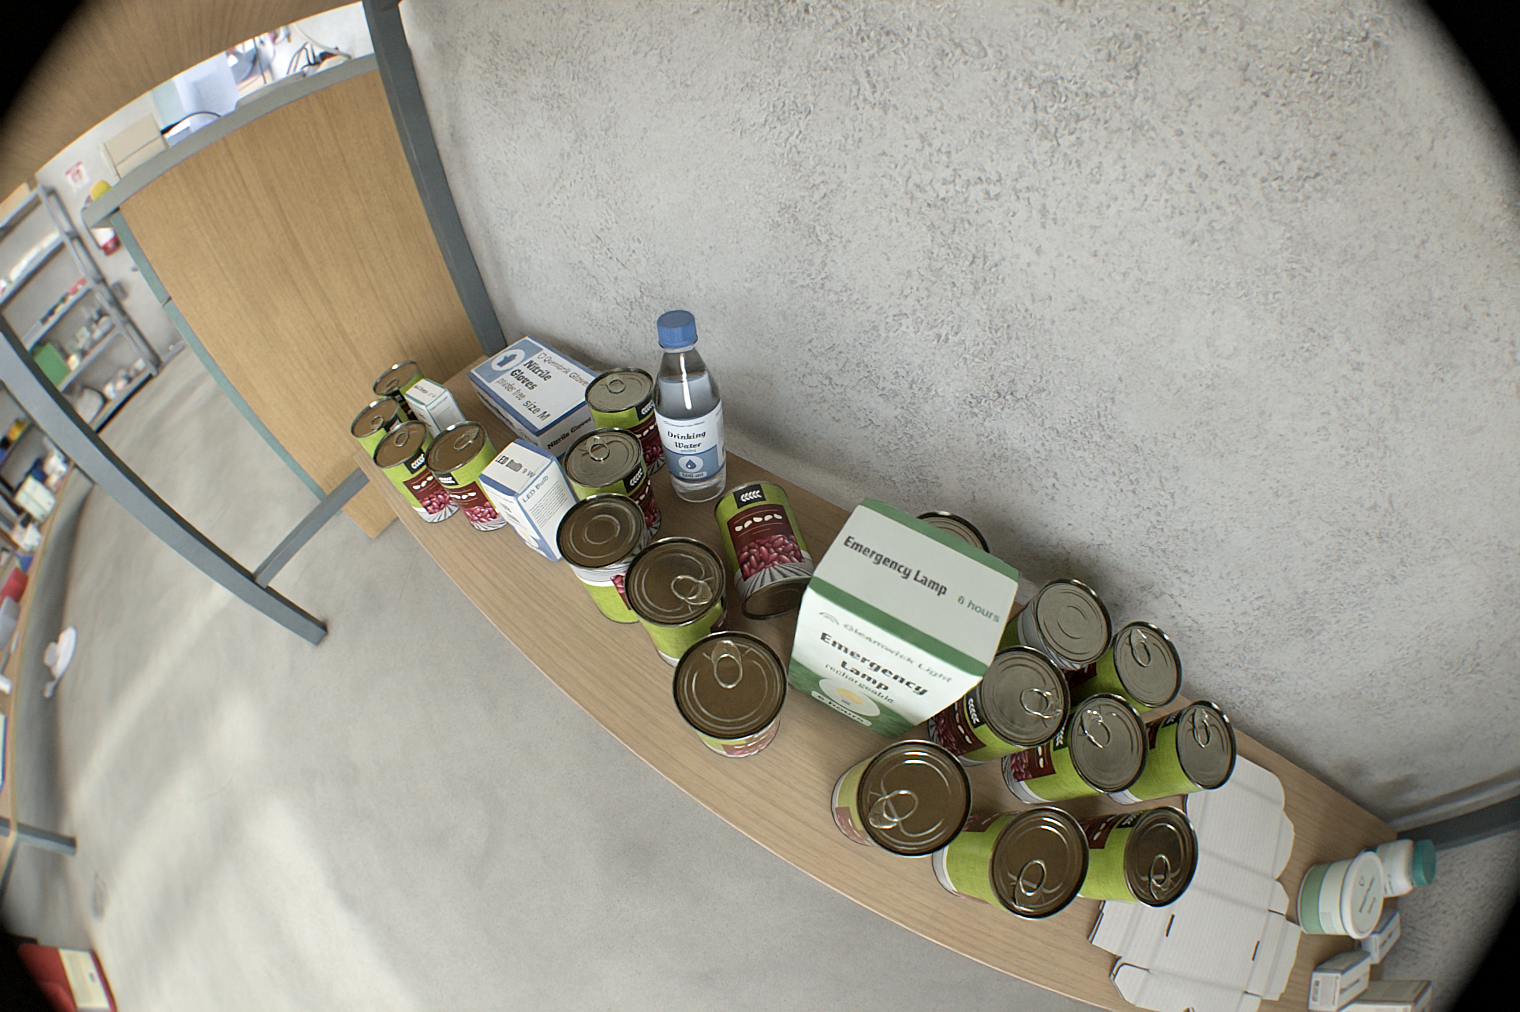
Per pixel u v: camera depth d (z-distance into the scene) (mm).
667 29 242
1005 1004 325
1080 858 210
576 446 427
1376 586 173
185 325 301
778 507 425
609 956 386
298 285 425
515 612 438
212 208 260
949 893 284
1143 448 285
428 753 519
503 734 545
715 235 388
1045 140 189
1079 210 208
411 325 622
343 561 705
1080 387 291
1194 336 208
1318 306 134
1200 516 280
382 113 379
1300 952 148
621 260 480
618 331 585
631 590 336
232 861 350
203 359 344
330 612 640
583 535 364
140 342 1503
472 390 661
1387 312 97
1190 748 241
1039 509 392
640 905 427
